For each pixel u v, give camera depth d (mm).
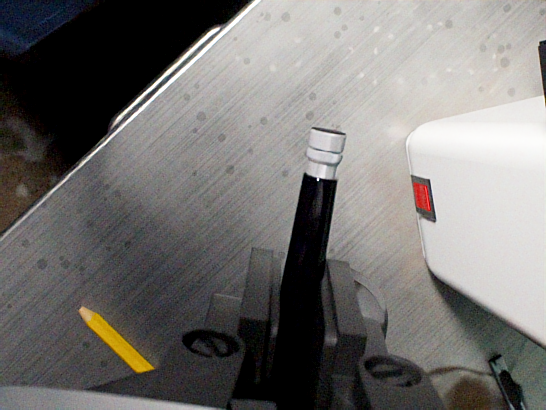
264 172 457
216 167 452
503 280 331
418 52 458
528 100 427
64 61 1271
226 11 1293
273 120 453
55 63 1270
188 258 458
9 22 1044
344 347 113
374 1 450
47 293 450
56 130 1286
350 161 462
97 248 450
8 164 1284
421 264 478
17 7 1042
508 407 496
